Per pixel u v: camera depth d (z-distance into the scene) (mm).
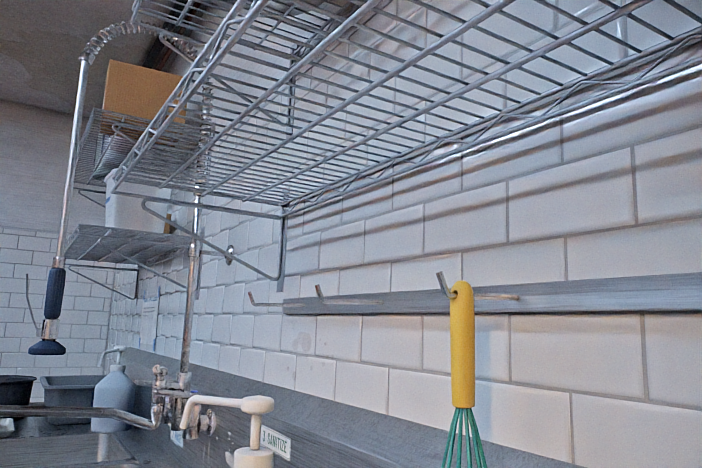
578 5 573
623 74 519
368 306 824
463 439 627
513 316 596
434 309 694
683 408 438
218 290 1480
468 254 668
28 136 2990
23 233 2911
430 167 754
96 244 1829
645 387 466
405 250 780
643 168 490
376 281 832
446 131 734
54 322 1183
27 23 2171
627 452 470
